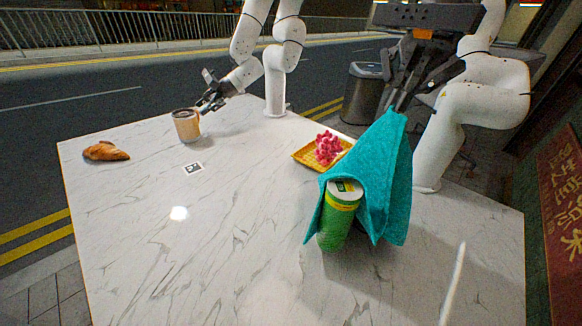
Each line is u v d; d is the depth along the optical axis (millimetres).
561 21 2260
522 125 2068
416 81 310
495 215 555
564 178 1036
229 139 816
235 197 568
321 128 928
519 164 1837
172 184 598
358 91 2360
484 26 545
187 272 402
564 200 943
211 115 989
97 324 330
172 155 713
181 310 351
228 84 736
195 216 511
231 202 553
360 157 398
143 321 337
